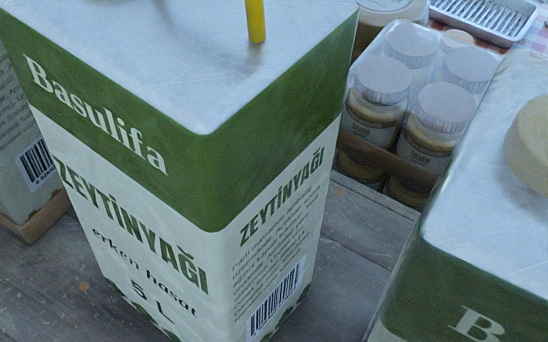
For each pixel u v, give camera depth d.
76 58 0.246
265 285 0.383
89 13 0.258
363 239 0.547
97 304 0.501
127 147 0.270
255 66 0.238
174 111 0.223
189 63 0.238
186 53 0.242
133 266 0.404
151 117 0.233
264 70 0.237
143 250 0.362
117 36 0.248
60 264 0.525
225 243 0.287
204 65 0.237
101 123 0.272
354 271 0.525
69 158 0.341
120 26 0.253
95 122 0.277
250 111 0.233
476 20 1.571
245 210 0.285
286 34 0.251
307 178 0.337
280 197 0.316
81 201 0.385
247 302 0.370
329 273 0.523
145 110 0.232
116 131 0.266
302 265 0.435
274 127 0.261
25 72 0.297
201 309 0.360
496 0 1.603
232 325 0.370
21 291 0.507
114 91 0.240
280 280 0.407
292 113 0.269
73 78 0.260
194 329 0.403
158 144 0.245
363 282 0.518
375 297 0.509
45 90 0.294
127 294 0.475
